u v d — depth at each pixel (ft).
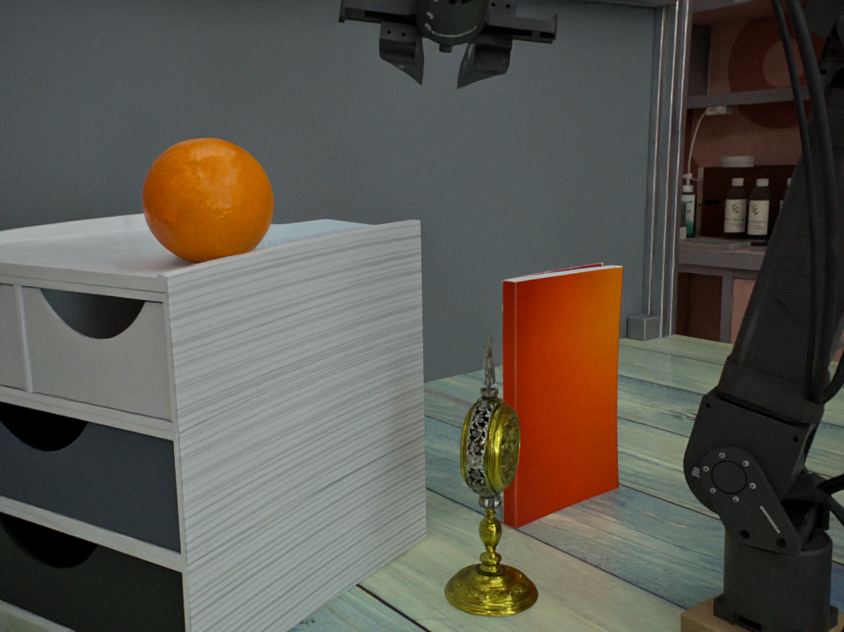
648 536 2.441
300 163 3.505
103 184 3.053
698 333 10.252
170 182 1.691
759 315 1.752
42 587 2.044
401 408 2.283
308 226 2.298
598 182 4.601
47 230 2.420
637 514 2.584
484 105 4.049
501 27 2.352
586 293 2.559
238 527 1.835
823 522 1.901
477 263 4.165
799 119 1.421
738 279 8.175
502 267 4.269
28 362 1.922
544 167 4.344
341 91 3.574
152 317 1.671
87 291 1.758
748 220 8.635
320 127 3.538
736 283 8.196
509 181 4.214
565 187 4.456
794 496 1.887
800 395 1.732
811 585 1.821
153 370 1.697
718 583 2.186
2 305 1.938
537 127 4.275
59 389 1.878
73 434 2.484
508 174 4.204
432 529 2.501
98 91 3.003
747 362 1.781
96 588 1.927
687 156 10.090
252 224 1.746
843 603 2.100
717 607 1.939
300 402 1.954
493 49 2.373
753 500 1.776
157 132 3.141
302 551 2.012
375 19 2.348
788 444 1.752
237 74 3.293
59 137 2.949
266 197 1.770
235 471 1.811
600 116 4.535
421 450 2.381
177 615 1.785
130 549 1.828
